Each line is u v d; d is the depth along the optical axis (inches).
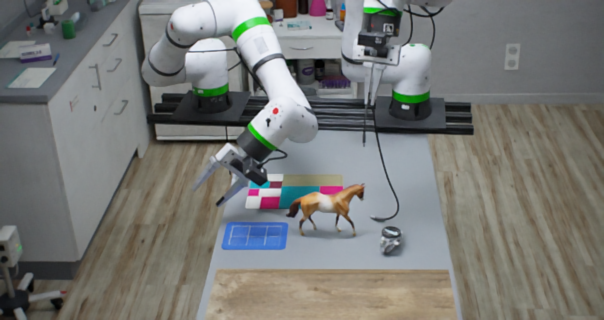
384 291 77.39
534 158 167.47
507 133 177.98
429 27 183.23
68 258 132.07
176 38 92.86
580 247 138.76
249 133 84.53
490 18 181.59
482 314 123.69
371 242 84.87
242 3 93.70
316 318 74.11
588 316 122.64
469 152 170.54
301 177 97.42
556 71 187.14
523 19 181.38
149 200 156.41
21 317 120.19
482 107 190.36
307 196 84.51
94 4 151.65
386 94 191.82
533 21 181.50
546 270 133.19
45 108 118.81
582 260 135.40
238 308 75.68
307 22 168.78
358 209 90.74
